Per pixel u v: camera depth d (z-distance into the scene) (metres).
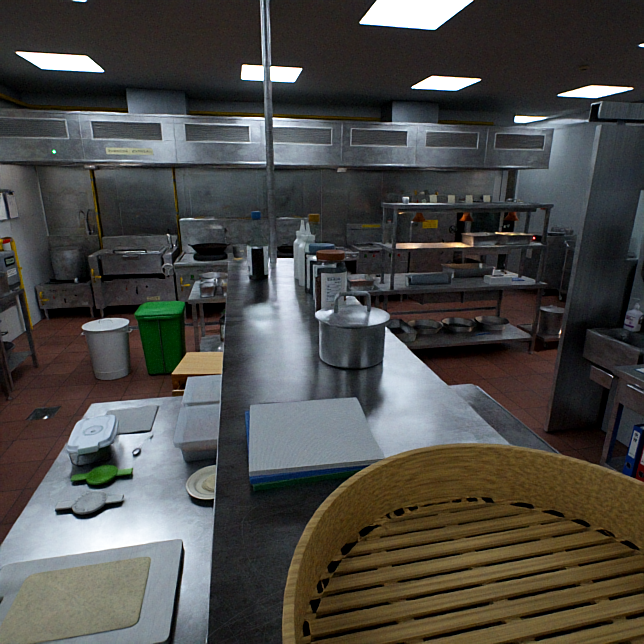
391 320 5.038
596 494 0.329
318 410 0.624
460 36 3.484
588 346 2.969
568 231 7.186
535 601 0.273
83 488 1.468
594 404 3.305
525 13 3.009
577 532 0.338
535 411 3.612
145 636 0.970
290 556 0.403
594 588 0.282
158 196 6.424
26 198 5.714
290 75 4.735
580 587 0.283
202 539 1.261
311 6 2.913
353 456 0.519
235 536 0.426
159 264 5.949
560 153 7.556
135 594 1.065
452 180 7.263
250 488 0.493
